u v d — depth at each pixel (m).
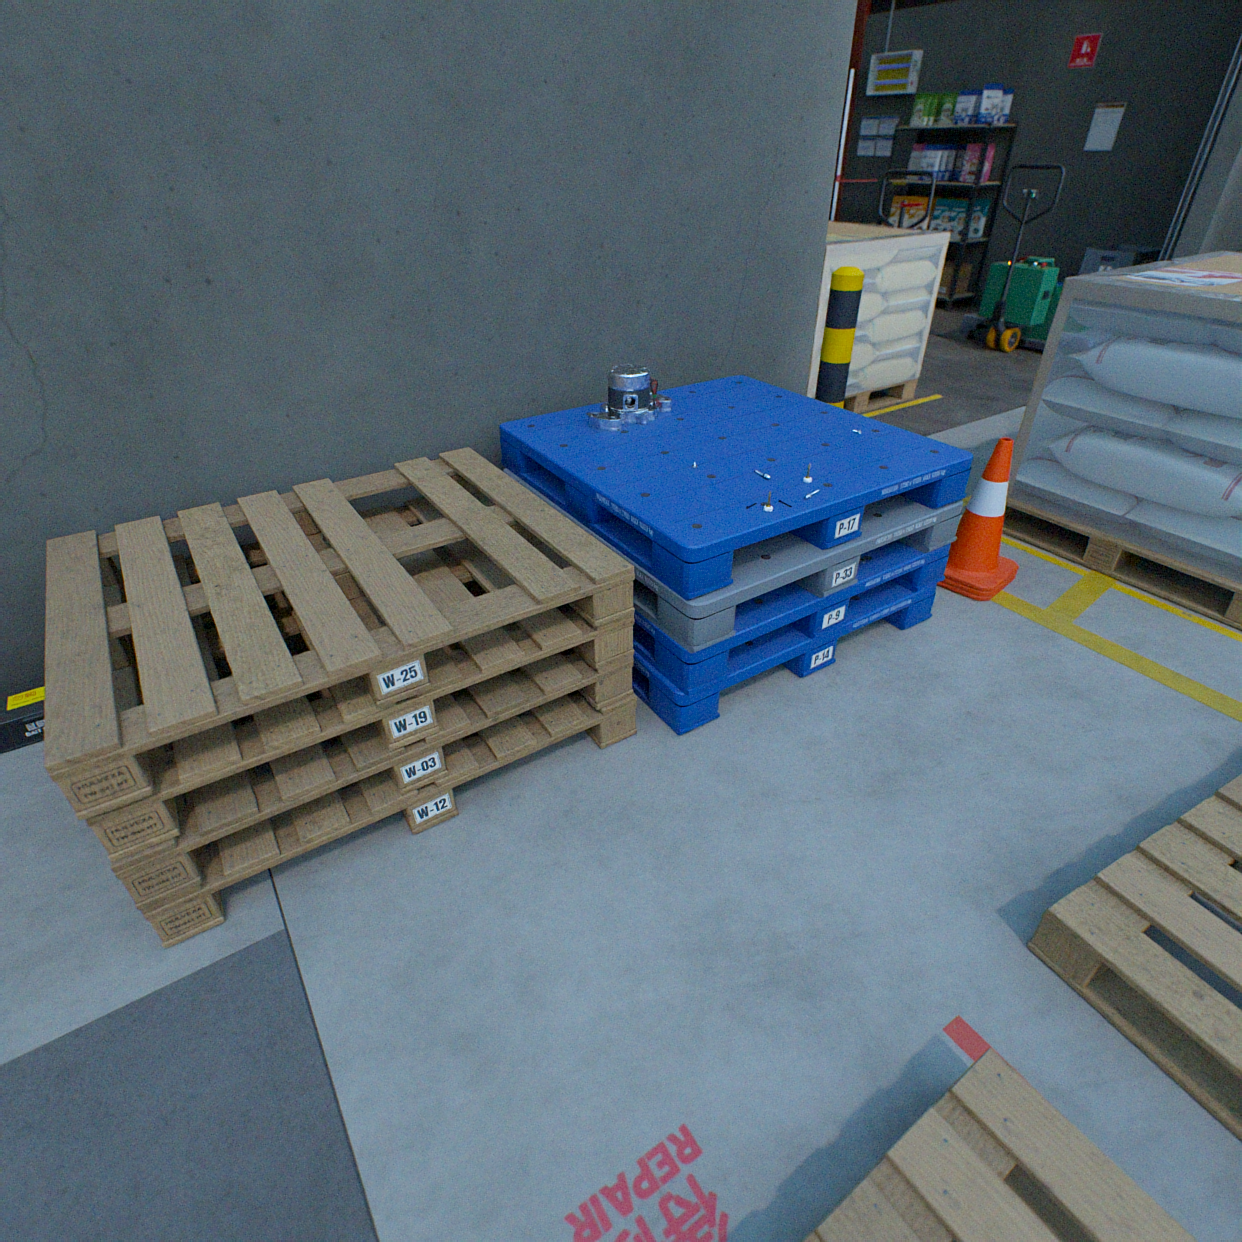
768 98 2.570
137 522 1.972
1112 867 1.493
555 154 2.260
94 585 1.692
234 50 1.741
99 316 1.833
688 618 1.800
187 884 1.464
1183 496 2.486
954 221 6.637
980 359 5.414
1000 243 6.688
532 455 2.286
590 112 2.259
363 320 2.178
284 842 1.590
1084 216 6.058
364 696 1.555
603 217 2.440
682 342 2.855
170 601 1.629
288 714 1.508
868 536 2.062
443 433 2.484
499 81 2.081
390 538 1.916
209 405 2.059
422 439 2.453
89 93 1.641
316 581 1.697
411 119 2.006
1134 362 2.482
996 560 2.637
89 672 1.412
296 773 1.553
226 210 1.875
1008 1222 1.008
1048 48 5.898
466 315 2.340
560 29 2.105
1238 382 2.263
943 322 6.500
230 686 1.400
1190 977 1.297
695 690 1.940
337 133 1.928
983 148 6.177
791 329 3.138
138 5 1.619
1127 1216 1.012
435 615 1.570
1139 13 5.355
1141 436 2.638
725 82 2.455
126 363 1.909
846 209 7.924
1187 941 1.355
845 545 2.018
